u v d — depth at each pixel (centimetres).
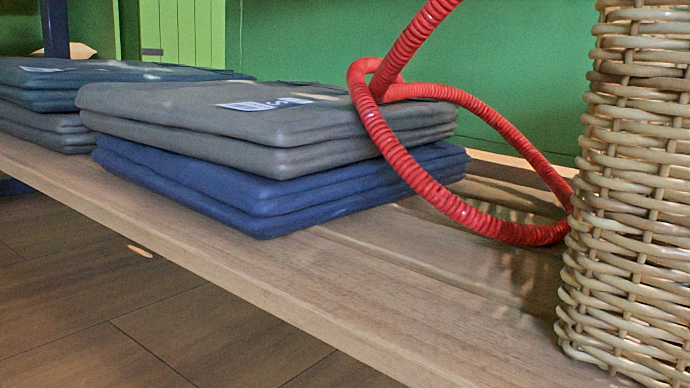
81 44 206.4
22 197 80.7
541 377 22.6
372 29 84.7
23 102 53.6
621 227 20.7
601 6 20.1
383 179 42.7
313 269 31.6
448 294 29.7
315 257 33.4
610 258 21.3
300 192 36.2
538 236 37.2
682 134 18.4
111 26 205.7
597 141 21.0
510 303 30.3
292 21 95.3
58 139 53.4
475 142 77.0
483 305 28.7
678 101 18.4
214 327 48.9
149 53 212.2
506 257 35.9
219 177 36.2
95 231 69.6
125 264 60.5
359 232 38.5
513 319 27.4
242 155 34.7
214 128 35.1
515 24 70.1
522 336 25.8
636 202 19.9
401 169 35.8
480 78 74.6
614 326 22.1
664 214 19.8
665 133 18.7
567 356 24.4
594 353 22.6
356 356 25.6
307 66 95.1
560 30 66.6
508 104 72.8
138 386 40.0
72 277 56.4
